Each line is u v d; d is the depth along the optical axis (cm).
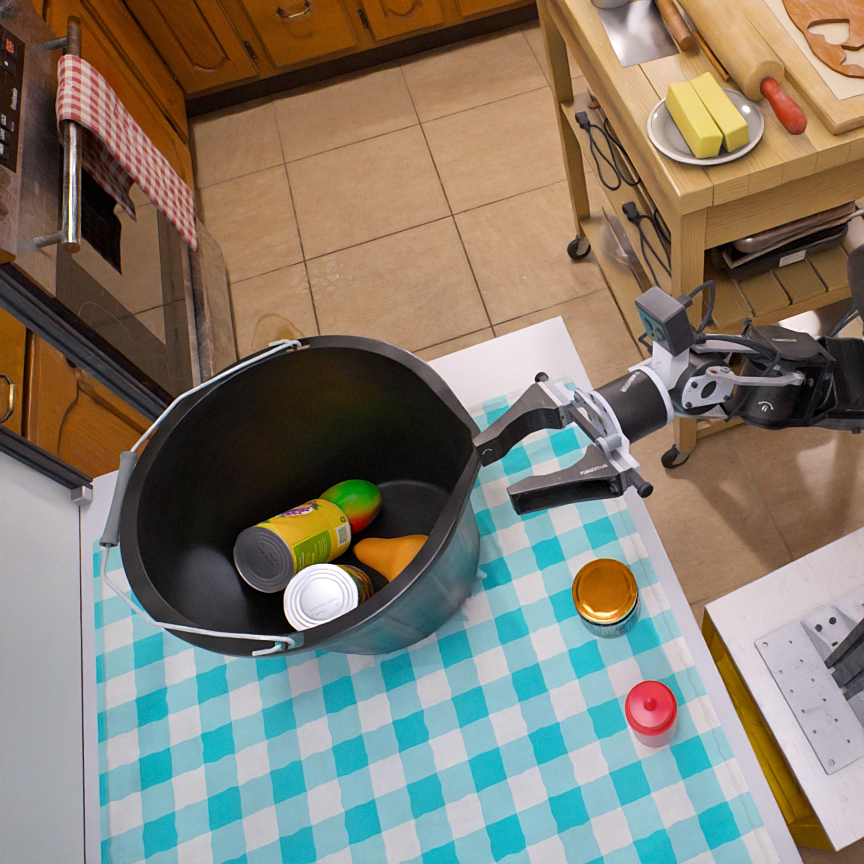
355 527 88.6
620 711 81.9
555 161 228.6
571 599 88.4
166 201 156.5
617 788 78.2
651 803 77.3
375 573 89.9
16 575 83.7
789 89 102.4
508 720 82.2
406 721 82.9
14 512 87.0
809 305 135.2
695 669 83.6
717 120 94.7
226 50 228.6
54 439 112.1
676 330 57.2
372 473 94.5
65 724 82.6
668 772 78.6
